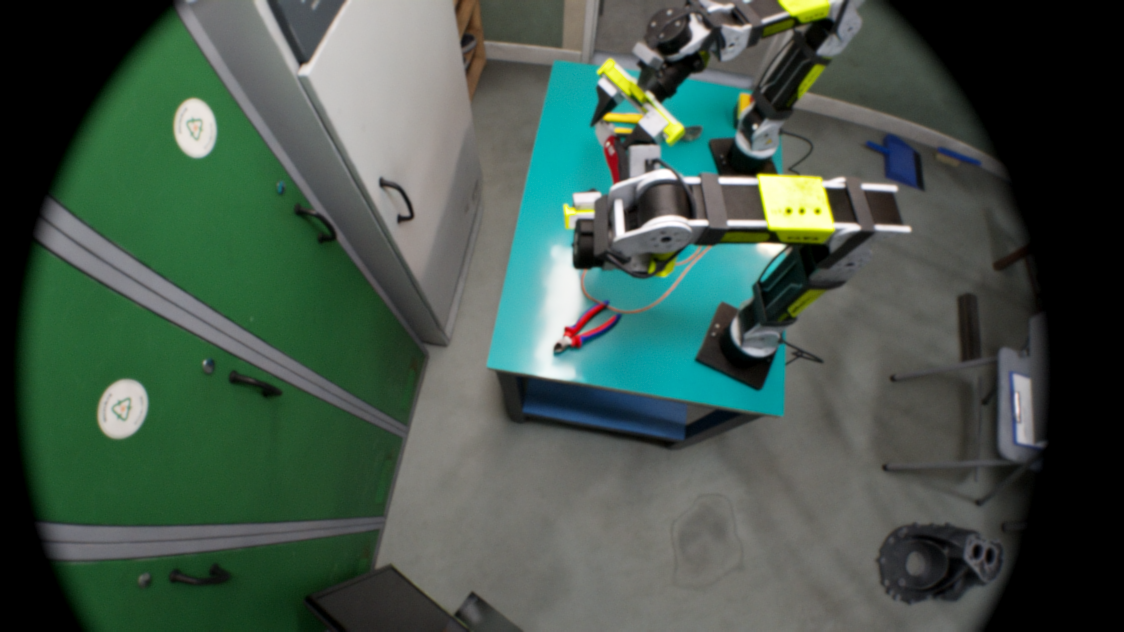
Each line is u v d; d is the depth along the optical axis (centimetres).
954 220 179.9
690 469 153.2
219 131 52.7
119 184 40.6
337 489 107.5
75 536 40.8
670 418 134.5
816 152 189.5
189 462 58.6
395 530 149.4
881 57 159.8
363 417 115.7
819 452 153.6
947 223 179.4
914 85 165.7
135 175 42.3
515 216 181.7
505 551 147.1
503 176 187.2
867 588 140.4
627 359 90.3
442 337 155.1
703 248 96.9
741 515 148.6
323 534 103.5
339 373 99.0
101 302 41.6
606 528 148.5
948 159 188.1
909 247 175.9
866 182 185.0
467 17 168.5
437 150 111.1
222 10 46.2
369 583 117.1
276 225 68.7
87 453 42.2
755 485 151.2
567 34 188.6
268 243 67.7
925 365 161.5
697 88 110.0
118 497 47.1
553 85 110.7
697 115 107.4
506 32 192.6
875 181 185.2
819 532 146.2
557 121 107.2
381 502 138.9
